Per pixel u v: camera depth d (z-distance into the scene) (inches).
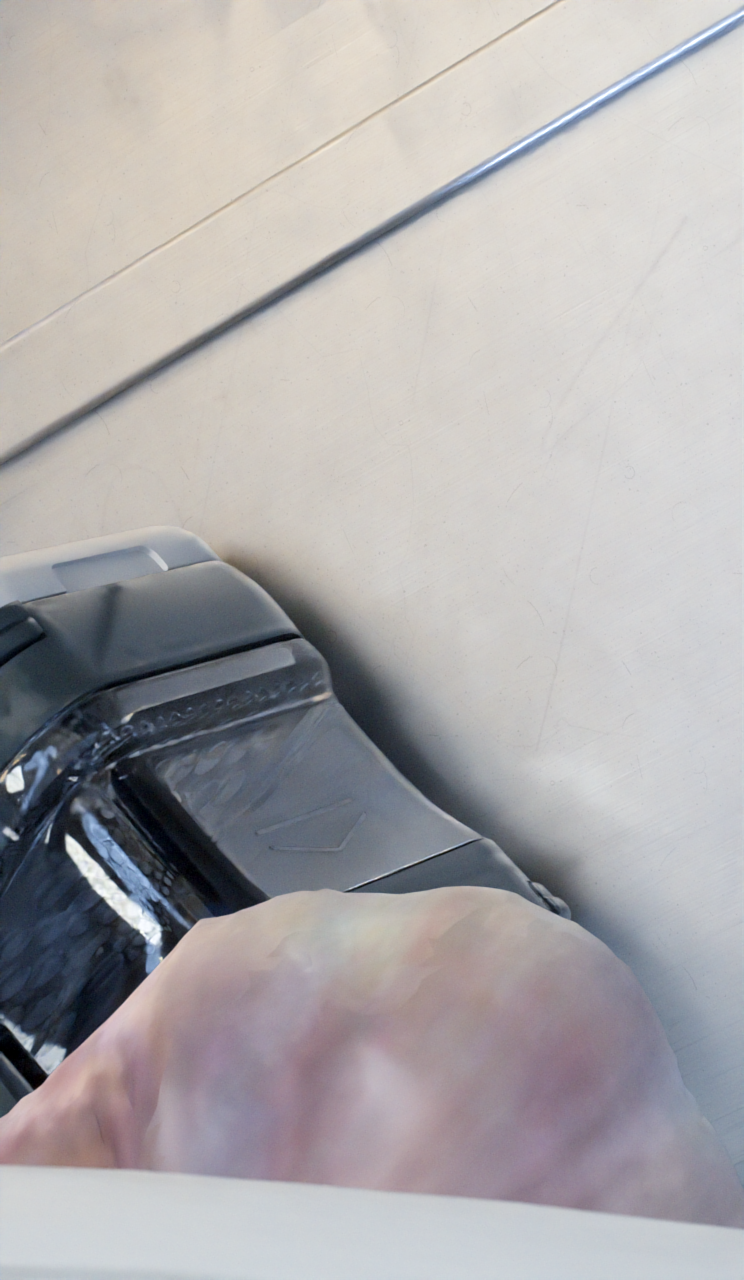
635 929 20.49
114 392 21.35
